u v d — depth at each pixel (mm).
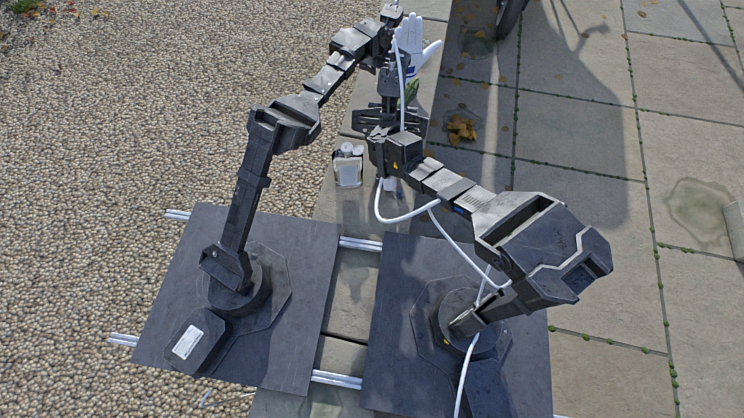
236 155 1499
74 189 1428
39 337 1181
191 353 660
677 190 1532
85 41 1807
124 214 1379
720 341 1263
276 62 1739
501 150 1624
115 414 1083
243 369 697
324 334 807
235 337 714
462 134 1627
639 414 1165
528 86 1796
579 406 1175
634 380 1209
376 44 695
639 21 2012
